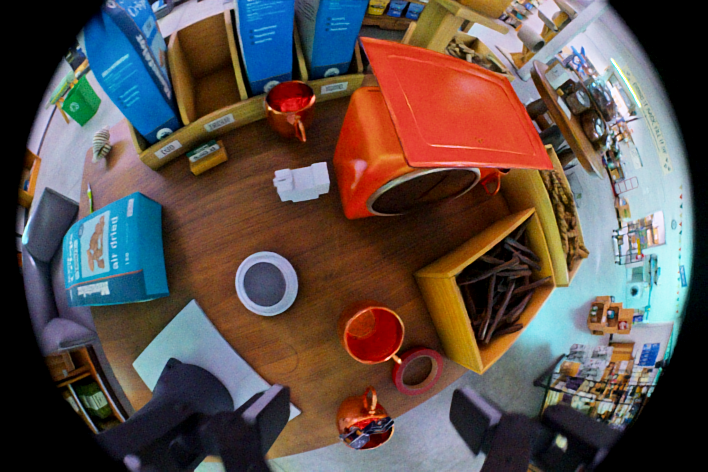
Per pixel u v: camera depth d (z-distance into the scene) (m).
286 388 0.082
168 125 0.273
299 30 0.302
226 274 0.330
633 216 2.574
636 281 2.321
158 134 0.271
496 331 0.341
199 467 0.523
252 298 0.310
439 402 1.037
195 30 0.226
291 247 0.364
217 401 0.232
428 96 0.163
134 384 0.207
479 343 0.356
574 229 0.393
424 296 0.389
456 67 0.185
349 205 0.331
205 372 0.266
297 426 0.294
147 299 0.227
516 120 0.196
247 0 0.145
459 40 0.537
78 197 0.660
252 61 0.264
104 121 0.801
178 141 0.304
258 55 0.257
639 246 1.556
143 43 0.108
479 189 0.481
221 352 0.291
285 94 0.355
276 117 0.313
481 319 0.318
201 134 0.331
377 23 1.491
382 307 0.281
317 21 0.241
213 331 0.295
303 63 0.333
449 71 0.183
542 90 0.880
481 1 0.145
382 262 0.393
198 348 0.280
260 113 0.376
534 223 0.378
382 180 0.244
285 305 0.337
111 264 0.194
